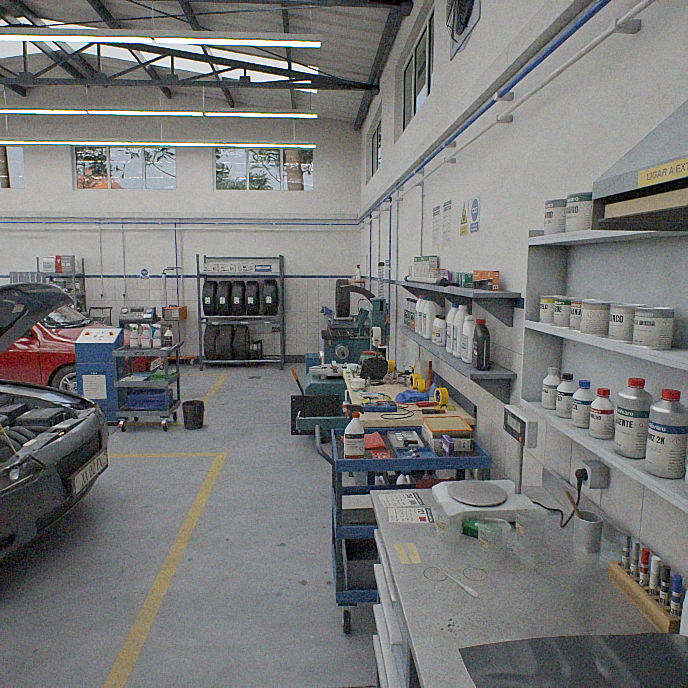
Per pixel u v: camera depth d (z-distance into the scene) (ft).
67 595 8.899
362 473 12.593
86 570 9.652
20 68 25.887
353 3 14.860
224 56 22.637
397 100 18.218
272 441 16.997
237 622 8.261
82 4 19.376
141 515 11.844
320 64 21.837
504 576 4.546
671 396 3.886
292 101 26.035
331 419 15.391
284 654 7.573
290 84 21.857
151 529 11.210
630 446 4.318
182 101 28.831
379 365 12.503
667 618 3.736
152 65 24.988
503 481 6.196
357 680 7.091
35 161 28.740
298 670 7.267
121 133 28.843
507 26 7.810
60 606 8.603
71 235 29.374
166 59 24.021
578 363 5.780
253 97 27.668
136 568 9.737
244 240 30.025
